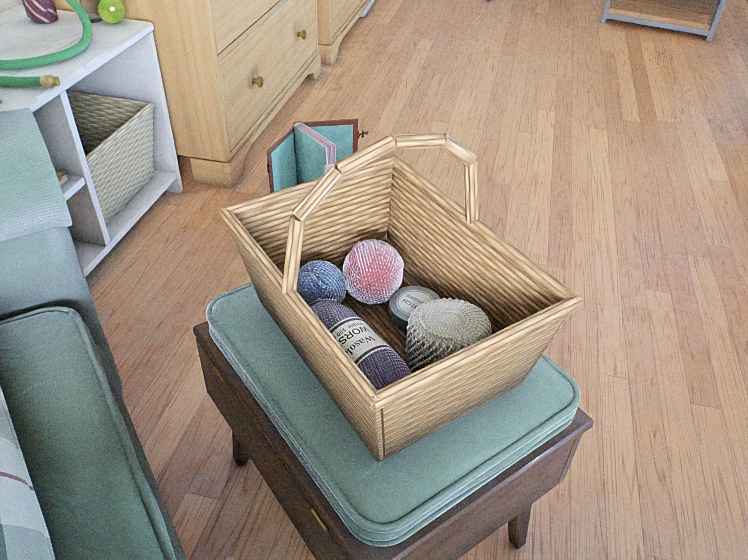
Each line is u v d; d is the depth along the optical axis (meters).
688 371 1.313
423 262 0.879
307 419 0.730
